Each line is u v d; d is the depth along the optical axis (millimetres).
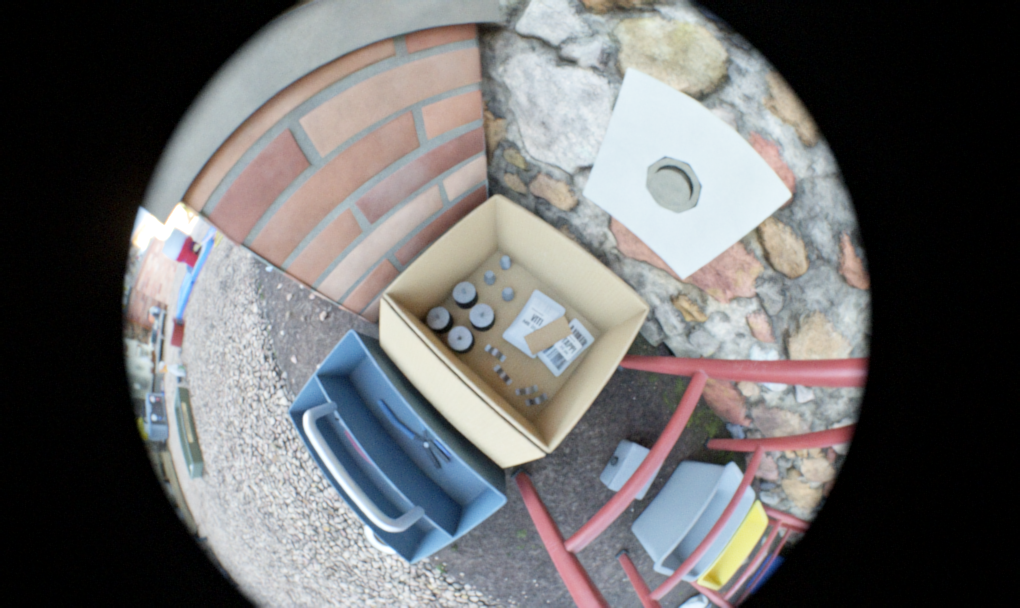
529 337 394
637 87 103
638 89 104
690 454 334
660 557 156
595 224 345
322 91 84
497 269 459
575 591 92
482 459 324
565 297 420
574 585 99
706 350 287
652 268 315
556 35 98
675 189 165
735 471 186
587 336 407
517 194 442
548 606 221
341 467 194
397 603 211
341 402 315
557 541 167
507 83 206
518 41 131
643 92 103
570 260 319
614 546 279
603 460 351
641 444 355
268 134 75
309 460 349
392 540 230
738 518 146
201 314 477
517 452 245
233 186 75
